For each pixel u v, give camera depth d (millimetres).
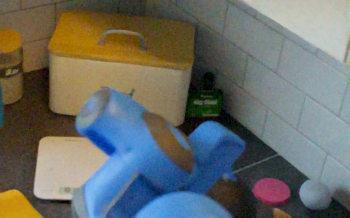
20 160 1462
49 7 1713
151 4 1879
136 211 851
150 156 838
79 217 847
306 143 1502
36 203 1352
